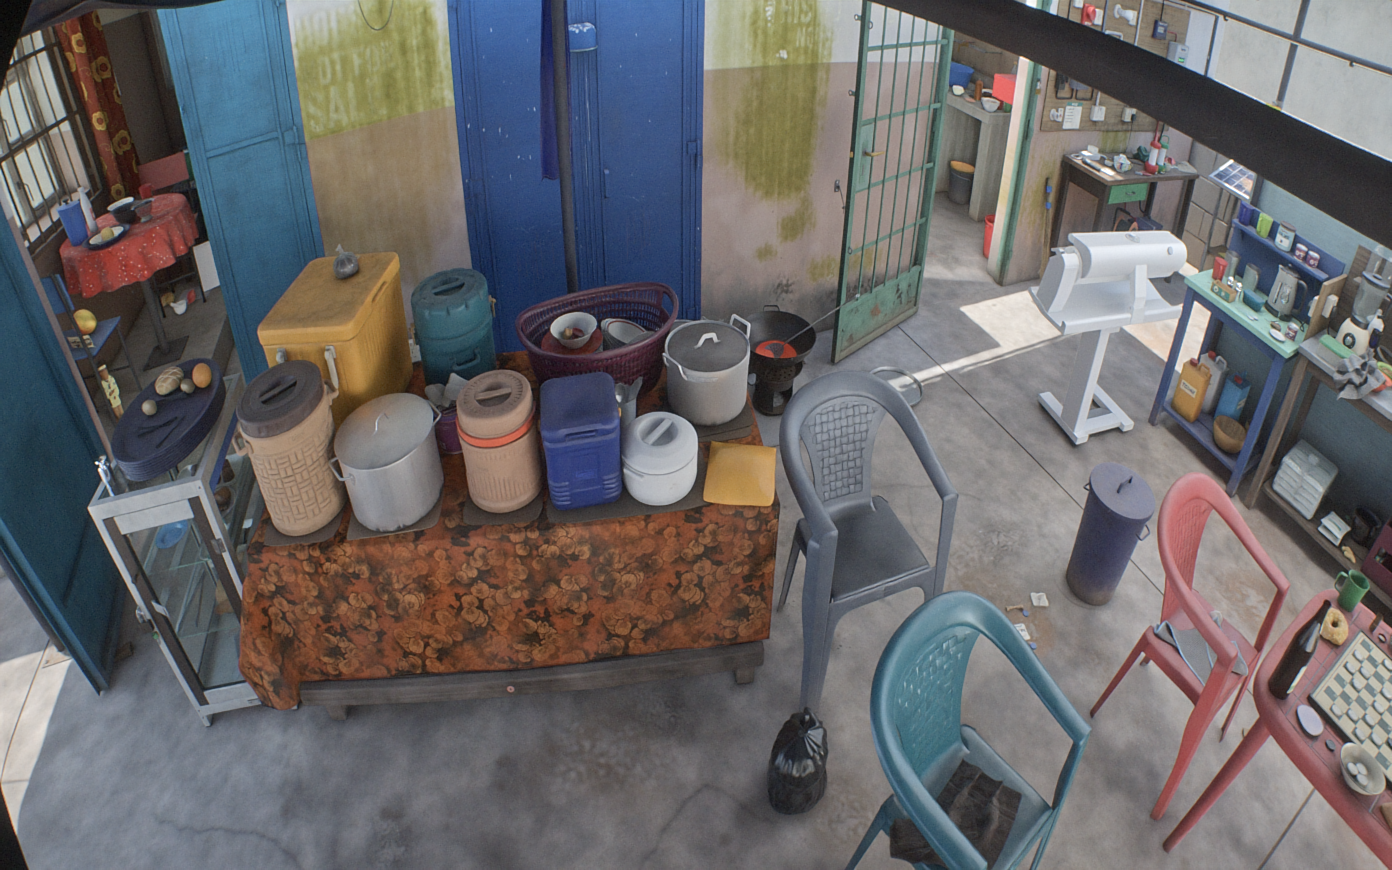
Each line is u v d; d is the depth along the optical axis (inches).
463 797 83.03
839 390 96.39
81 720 80.20
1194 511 84.40
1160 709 95.09
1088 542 107.36
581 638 87.68
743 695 97.76
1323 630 67.56
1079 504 129.58
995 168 226.29
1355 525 113.06
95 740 78.40
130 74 160.82
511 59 110.76
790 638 105.40
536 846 79.50
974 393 155.71
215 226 96.32
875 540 96.65
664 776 88.02
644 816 83.76
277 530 74.50
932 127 159.33
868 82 146.04
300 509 72.59
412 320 122.80
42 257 112.86
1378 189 12.38
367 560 75.40
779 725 94.42
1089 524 106.66
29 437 78.36
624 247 137.44
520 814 82.35
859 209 160.59
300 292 82.84
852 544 96.02
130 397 128.29
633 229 136.60
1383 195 12.30
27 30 58.61
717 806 85.35
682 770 88.81
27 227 116.20
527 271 129.88
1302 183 14.13
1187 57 193.73
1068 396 142.77
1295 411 133.41
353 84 99.42
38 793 71.38
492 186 119.31
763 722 94.69
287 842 74.10
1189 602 74.11
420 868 75.23
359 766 83.86
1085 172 177.78
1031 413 151.17
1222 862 76.21
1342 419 122.35
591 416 76.41
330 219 107.05
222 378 79.38
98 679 82.74
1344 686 62.01
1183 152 214.75
